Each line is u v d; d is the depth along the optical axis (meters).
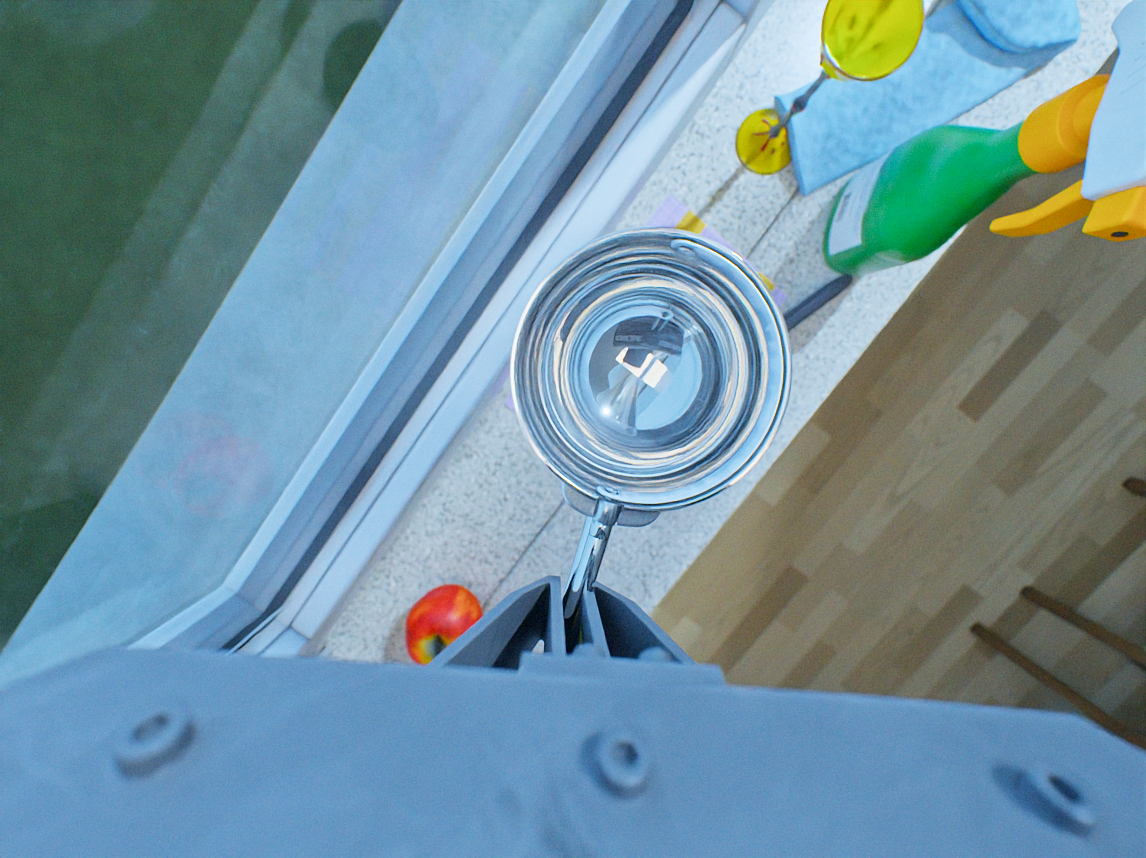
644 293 0.120
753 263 0.401
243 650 0.300
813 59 0.378
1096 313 1.214
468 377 0.306
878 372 1.246
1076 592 1.316
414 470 0.315
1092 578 1.309
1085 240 1.191
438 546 0.441
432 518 0.438
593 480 0.111
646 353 0.128
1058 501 1.282
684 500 0.102
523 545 0.439
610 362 0.129
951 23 0.367
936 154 0.287
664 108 0.281
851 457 1.278
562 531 0.436
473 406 0.309
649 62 0.274
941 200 0.280
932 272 1.209
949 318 1.223
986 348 1.232
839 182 0.390
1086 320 1.217
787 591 1.334
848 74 0.251
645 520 0.103
